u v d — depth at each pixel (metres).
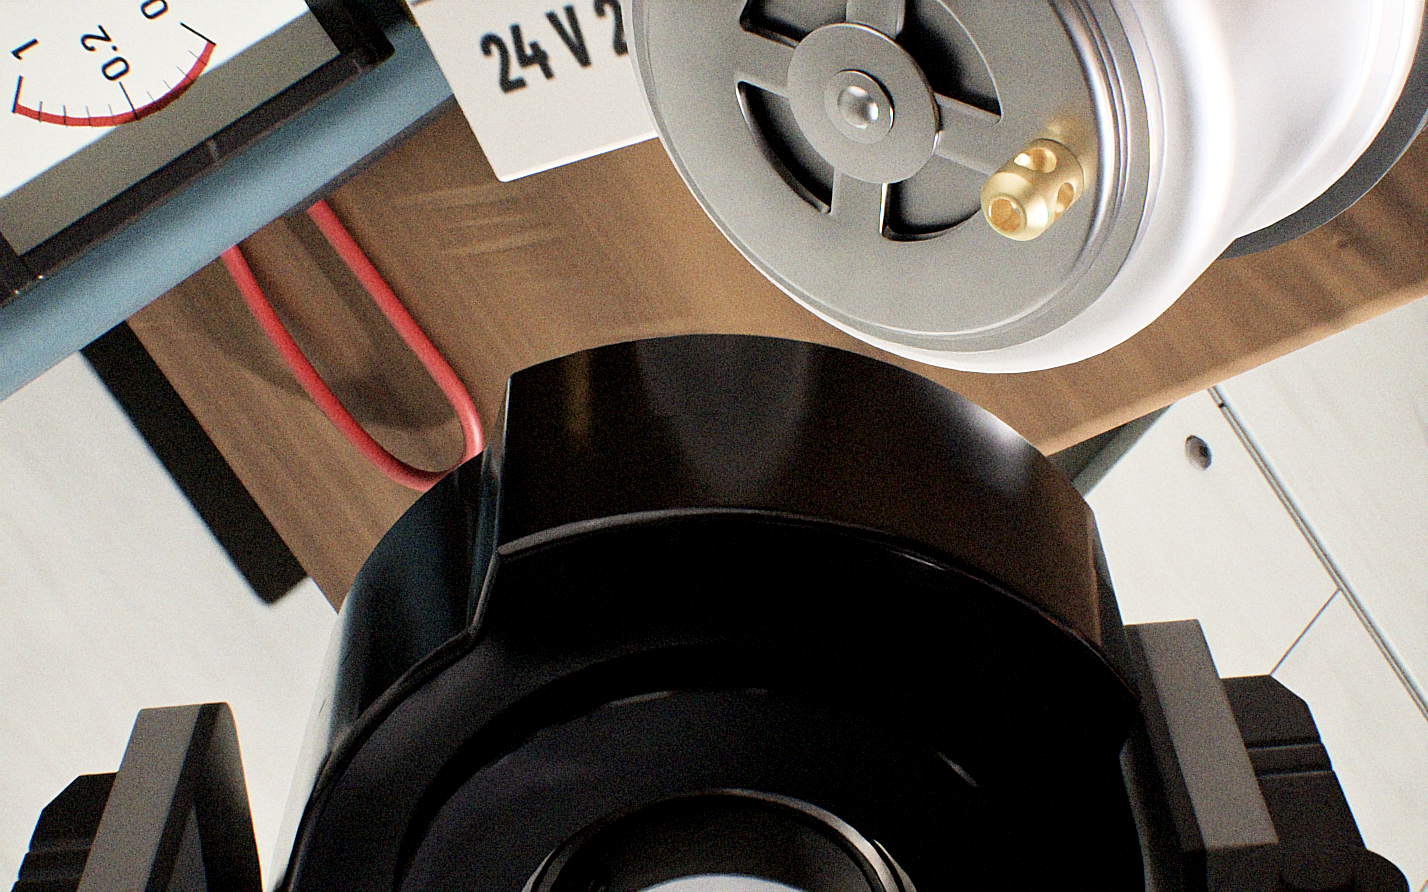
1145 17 0.293
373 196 0.553
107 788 0.233
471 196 0.537
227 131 0.443
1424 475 0.902
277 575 0.666
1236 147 0.300
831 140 0.315
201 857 0.223
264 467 0.616
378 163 0.547
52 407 0.643
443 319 0.559
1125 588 0.807
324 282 0.574
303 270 0.576
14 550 0.628
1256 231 0.353
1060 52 0.293
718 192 0.330
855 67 0.308
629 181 0.512
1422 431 0.908
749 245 0.331
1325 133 0.329
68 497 0.639
